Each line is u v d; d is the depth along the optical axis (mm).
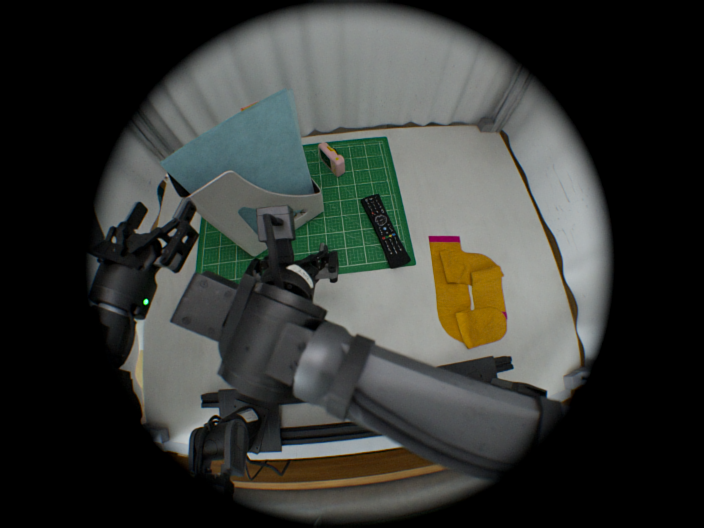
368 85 616
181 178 344
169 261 241
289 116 385
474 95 662
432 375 128
